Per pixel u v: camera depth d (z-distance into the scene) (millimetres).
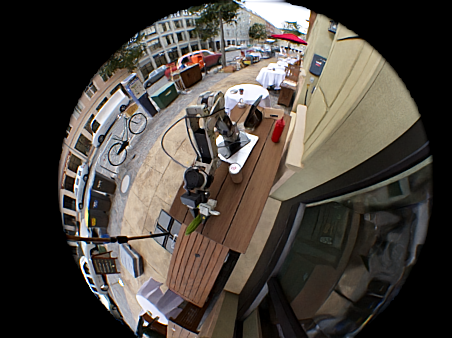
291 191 946
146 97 1509
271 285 548
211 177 422
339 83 164
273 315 714
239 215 544
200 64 2259
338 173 421
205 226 526
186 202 341
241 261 1239
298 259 1014
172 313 444
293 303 780
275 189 1081
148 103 1731
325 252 1009
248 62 3325
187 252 784
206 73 3101
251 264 1224
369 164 222
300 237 1096
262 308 784
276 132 578
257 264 1153
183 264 743
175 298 754
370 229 781
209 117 250
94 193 798
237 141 547
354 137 215
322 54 471
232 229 524
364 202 808
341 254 966
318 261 980
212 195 574
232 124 438
